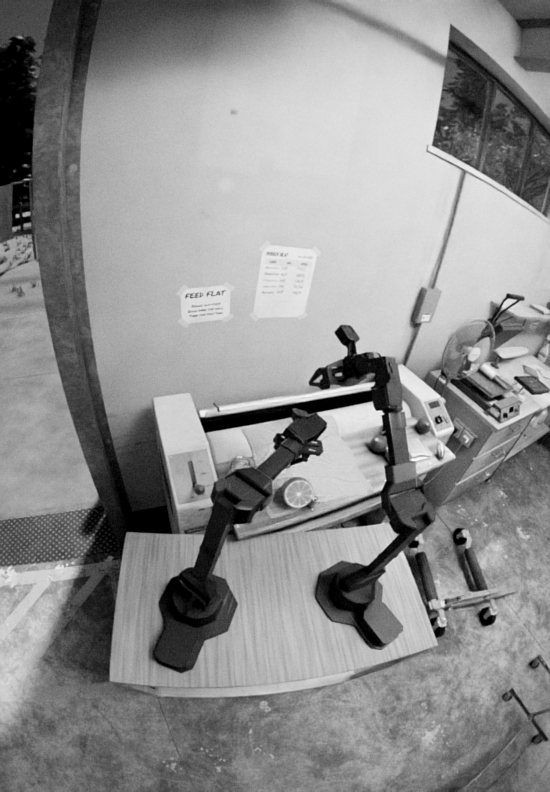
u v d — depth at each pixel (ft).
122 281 3.310
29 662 3.141
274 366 4.929
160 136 2.576
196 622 2.239
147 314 3.661
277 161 3.180
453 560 5.945
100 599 4.482
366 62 2.668
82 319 3.321
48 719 2.466
